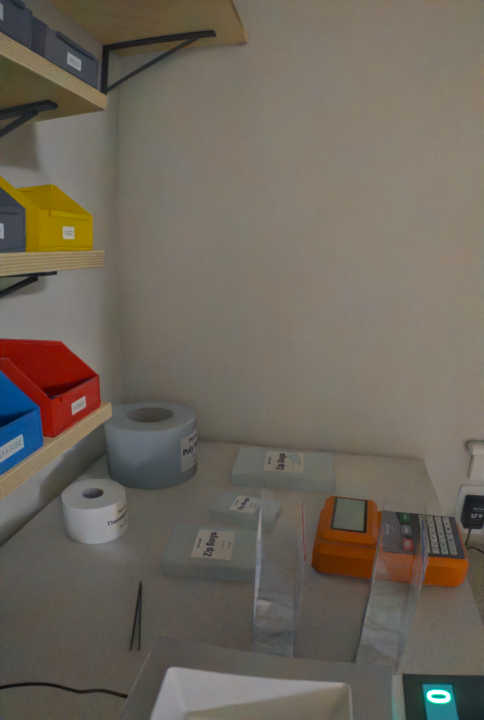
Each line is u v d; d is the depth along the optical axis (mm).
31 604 470
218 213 845
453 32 665
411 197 767
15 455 372
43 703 343
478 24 651
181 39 704
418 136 734
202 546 563
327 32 712
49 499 721
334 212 803
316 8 702
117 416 784
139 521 656
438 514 672
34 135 588
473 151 719
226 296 884
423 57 690
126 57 793
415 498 723
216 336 908
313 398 901
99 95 434
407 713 286
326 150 776
